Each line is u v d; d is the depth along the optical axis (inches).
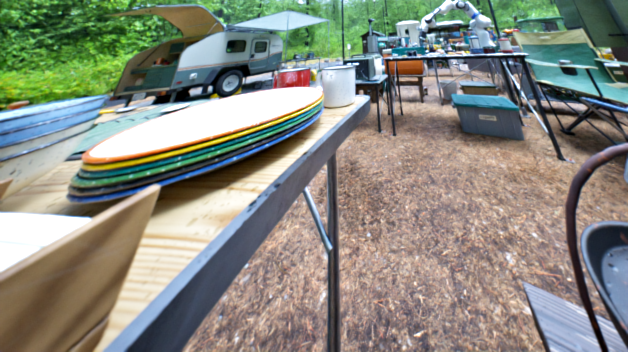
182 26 202.99
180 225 6.60
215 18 187.94
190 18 193.10
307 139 10.60
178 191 8.18
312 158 9.11
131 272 5.67
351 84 16.60
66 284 4.28
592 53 80.55
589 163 8.06
